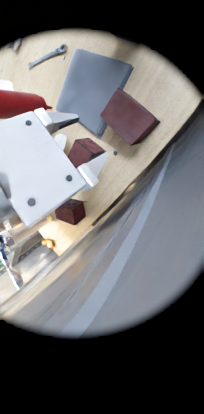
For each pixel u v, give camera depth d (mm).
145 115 180
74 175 127
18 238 413
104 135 281
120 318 51
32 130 129
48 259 1106
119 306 60
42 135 131
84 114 284
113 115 209
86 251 345
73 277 206
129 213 208
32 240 1162
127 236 120
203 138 188
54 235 548
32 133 128
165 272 55
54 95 325
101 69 231
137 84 211
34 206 107
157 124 210
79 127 312
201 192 82
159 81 189
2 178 106
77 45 244
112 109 206
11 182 107
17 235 413
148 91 205
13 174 110
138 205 198
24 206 104
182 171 169
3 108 226
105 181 315
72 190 121
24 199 106
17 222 1249
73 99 285
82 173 138
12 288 860
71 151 284
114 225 316
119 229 177
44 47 292
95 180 139
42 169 119
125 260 102
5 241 385
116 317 54
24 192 108
